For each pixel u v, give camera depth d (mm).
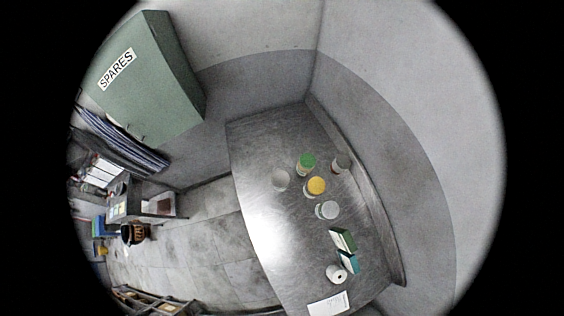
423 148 220
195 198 1315
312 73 623
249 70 493
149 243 917
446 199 153
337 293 351
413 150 258
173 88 251
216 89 508
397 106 264
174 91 262
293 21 310
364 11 144
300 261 435
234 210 1293
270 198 552
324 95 623
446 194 154
